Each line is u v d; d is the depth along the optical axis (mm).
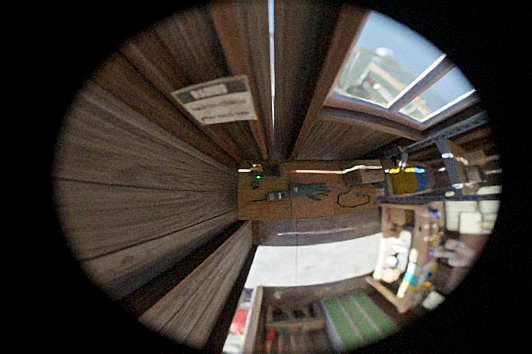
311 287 1039
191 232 316
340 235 1298
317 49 101
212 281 310
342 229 1322
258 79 194
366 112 267
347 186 642
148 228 160
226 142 448
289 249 1256
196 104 187
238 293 400
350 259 1170
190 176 360
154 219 186
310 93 203
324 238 1293
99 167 70
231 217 727
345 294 898
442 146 197
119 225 94
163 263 156
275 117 368
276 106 306
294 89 231
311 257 1213
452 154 167
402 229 1112
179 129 236
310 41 86
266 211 603
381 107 238
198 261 239
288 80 199
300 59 134
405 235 1018
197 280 236
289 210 604
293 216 591
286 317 663
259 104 286
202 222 399
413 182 454
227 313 223
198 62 114
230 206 735
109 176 90
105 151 79
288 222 1366
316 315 675
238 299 345
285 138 544
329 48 74
